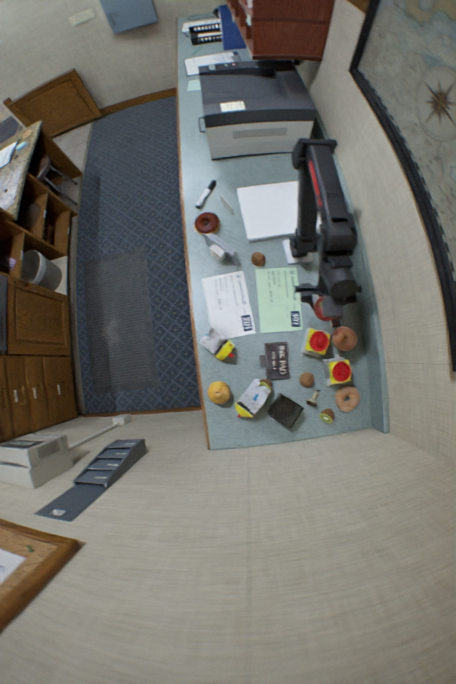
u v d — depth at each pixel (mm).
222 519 449
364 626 159
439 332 486
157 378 1824
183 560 331
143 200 1893
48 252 1654
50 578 243
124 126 1952
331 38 461
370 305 781
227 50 964
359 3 239
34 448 601
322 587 240
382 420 764
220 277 901
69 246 1912
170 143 1909
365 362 863
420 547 253
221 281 900
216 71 693
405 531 301
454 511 295
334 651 137
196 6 928
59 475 675
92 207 1920
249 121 721
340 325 873
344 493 472
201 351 895
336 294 535
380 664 100
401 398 677
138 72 1557
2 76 950
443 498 342
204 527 425
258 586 263
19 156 1178
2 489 521
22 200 1475
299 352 877
